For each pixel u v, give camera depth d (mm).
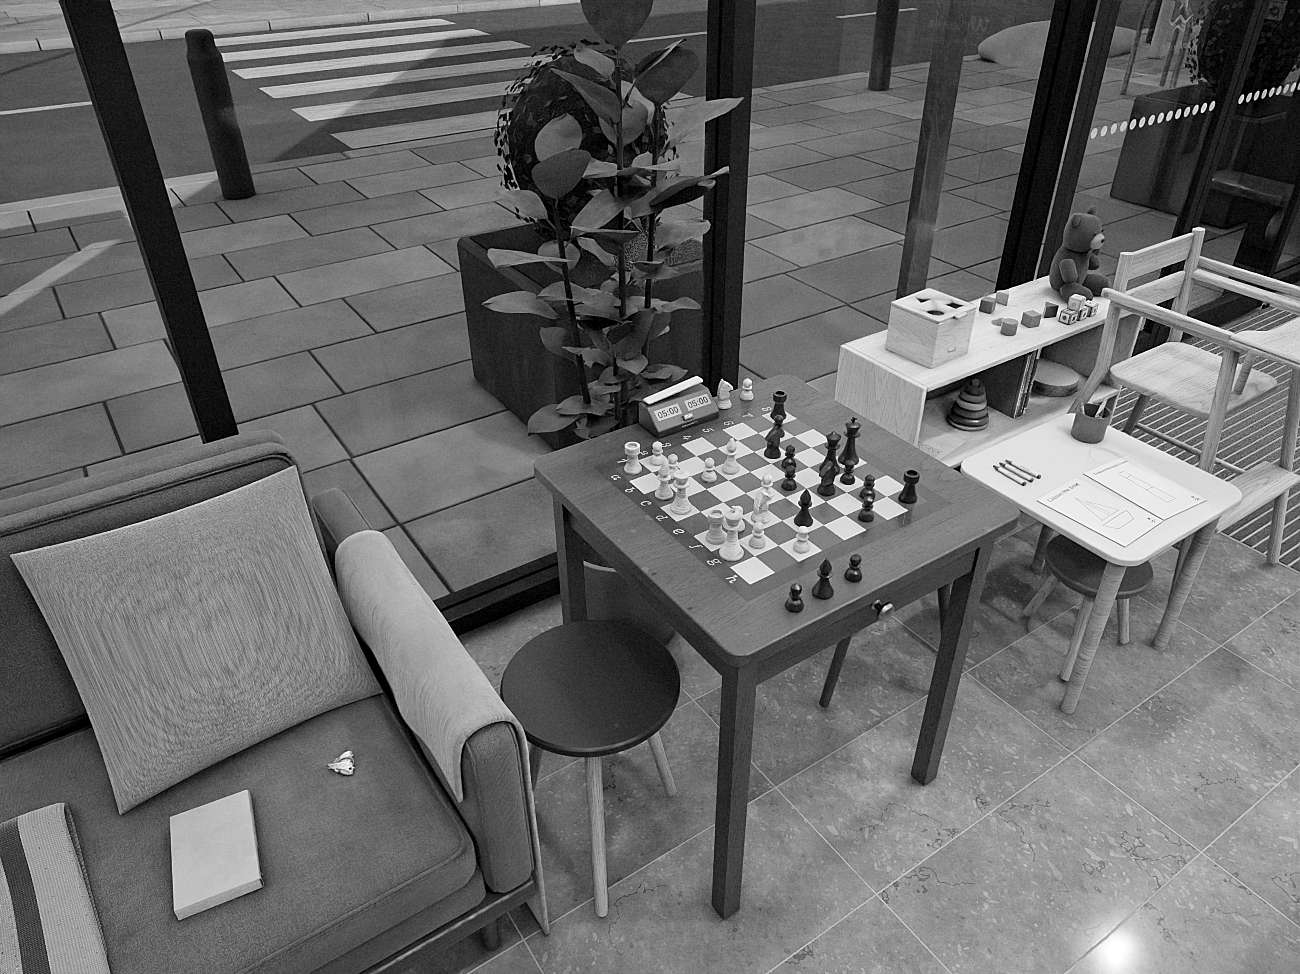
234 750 1541
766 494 1579
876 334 2504
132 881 1377
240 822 1428
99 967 1255
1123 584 2145
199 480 1609
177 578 1501
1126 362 2452
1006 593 2545
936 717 1908
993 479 2142
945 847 1898
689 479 1711
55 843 1375
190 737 1492
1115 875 1845
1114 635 2408
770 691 2250
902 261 3310
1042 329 2527
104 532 1494
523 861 1538
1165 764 2069
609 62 1722
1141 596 2534
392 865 1405
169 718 1477
